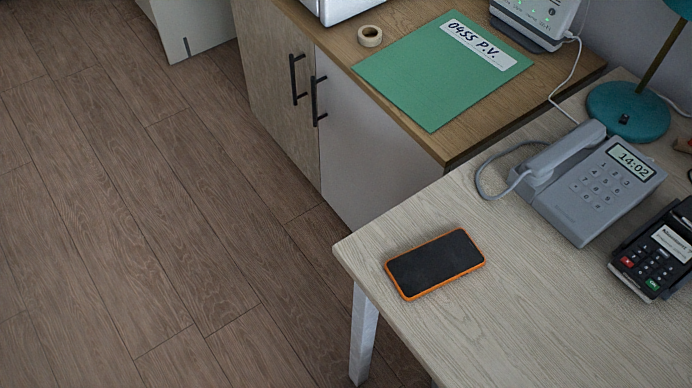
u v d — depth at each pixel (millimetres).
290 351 1524
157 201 1810
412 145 1090
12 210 1783
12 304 1595
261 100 1780
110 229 1746
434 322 807
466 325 805
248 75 1764
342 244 881
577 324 808
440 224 906
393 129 1123
